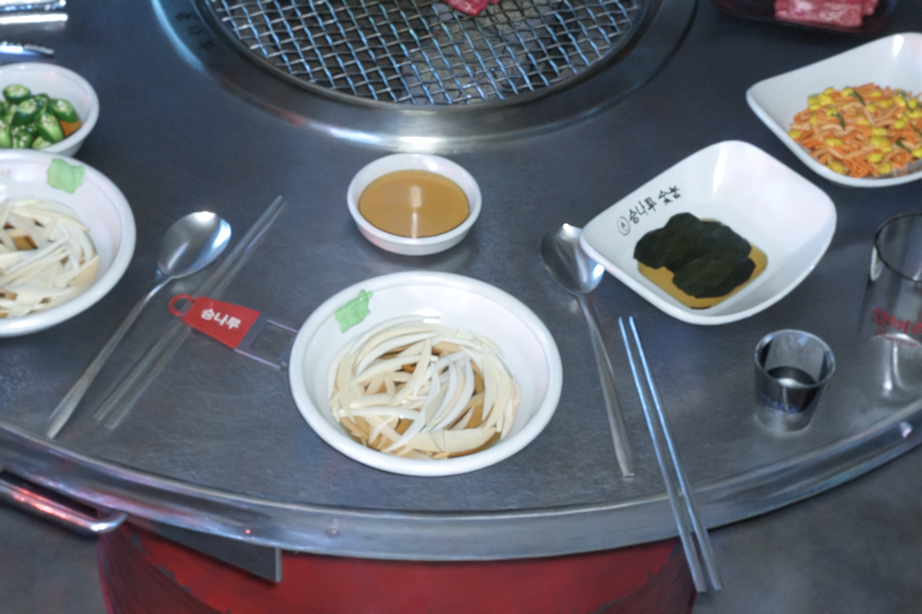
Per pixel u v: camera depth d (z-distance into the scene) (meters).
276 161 1.574
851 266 1.527
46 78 1.584
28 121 1.554
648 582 1.968
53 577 2.185
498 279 1.503
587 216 1.550
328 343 1.415
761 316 1.490
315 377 1.396
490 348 1.433
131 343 1.446
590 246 1.470
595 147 1.600
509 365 1.423
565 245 1.525
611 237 1.504
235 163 1.571
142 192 1.546
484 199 1.557
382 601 1.834
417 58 1.719
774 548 2.251
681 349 1.465
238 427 1.401
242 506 1.360
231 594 1.887
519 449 1.345
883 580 2.229
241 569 1.855
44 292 1.436
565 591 1.878
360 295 1.420
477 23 1.685
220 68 1.630
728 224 1.538
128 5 1.688
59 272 1.455
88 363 1.416
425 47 1.663
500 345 1.430
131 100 1.613
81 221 1.496
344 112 1.603
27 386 1.416
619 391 1.437
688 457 1.401
